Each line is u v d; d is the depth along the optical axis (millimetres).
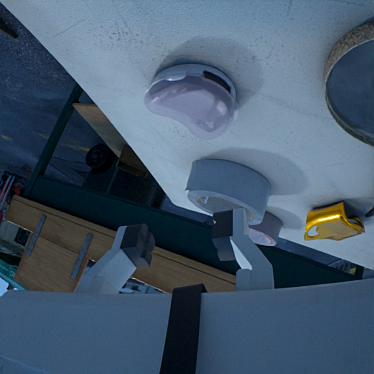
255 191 297
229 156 299
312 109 158
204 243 908
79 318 113
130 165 1792
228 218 112
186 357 72
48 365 105
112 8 163
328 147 183
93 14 176
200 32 152
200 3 128
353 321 50
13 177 7015
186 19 146
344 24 82
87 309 114
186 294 92
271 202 356
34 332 122
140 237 143
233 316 76
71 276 1095
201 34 153
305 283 697
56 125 1418
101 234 1082
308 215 298
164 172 454
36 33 222
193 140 306
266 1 102
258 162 277
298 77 140
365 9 65
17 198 1371
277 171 271
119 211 1108
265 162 269
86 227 1126
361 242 294
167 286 902
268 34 123
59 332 114
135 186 2257
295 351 57
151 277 938
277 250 772
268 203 365
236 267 831
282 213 370
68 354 103
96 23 185
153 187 2305
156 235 1005
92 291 130
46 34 220
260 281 85
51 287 1133
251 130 230
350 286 57
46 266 1173
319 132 175
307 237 310
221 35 145
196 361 69
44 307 129
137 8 154
